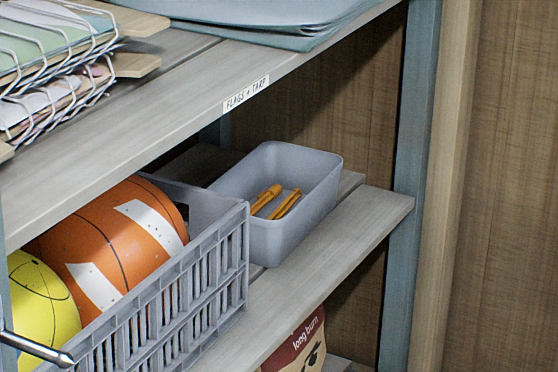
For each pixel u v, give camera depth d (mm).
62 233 1363
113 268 1355
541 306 1969
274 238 1641
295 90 2045
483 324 2042
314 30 1412
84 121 1159
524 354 2024
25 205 993
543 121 1833
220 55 1342
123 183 1408
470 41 1794
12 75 1068
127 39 1384
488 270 1994
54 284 1255
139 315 1397
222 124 2030
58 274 1362
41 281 1238
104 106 1212
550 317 1968
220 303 1564
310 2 1506
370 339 2182
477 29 1813
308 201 1703
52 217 993
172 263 1341
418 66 1789
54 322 1223
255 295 1600
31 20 1171
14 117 1074
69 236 1359
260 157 1855
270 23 1381
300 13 1463
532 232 1922
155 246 1381
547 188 1876
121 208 1376
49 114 1118
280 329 1526
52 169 1059
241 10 1473
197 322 1451
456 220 1967
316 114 2043
